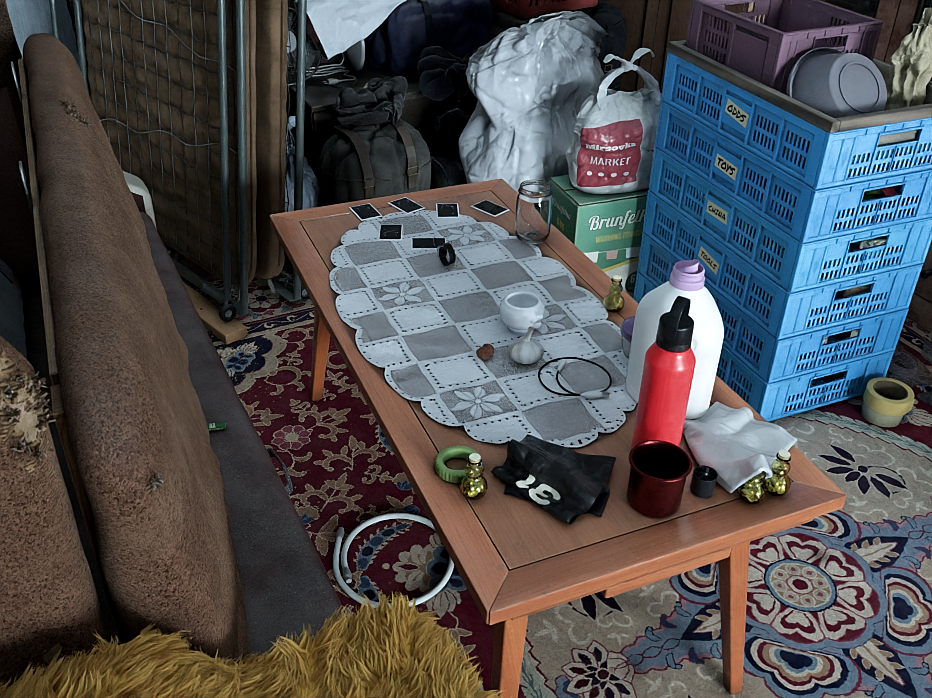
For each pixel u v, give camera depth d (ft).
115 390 2.821
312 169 10.199
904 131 6.462
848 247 6.872
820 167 6.335
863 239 6.889
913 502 6.913
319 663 3.119
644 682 5.565
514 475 4.565
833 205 6.573
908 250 7.172
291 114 10.426
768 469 4.358
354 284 6.150
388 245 6.616
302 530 4.905
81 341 2.934
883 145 6.476
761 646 5.800
